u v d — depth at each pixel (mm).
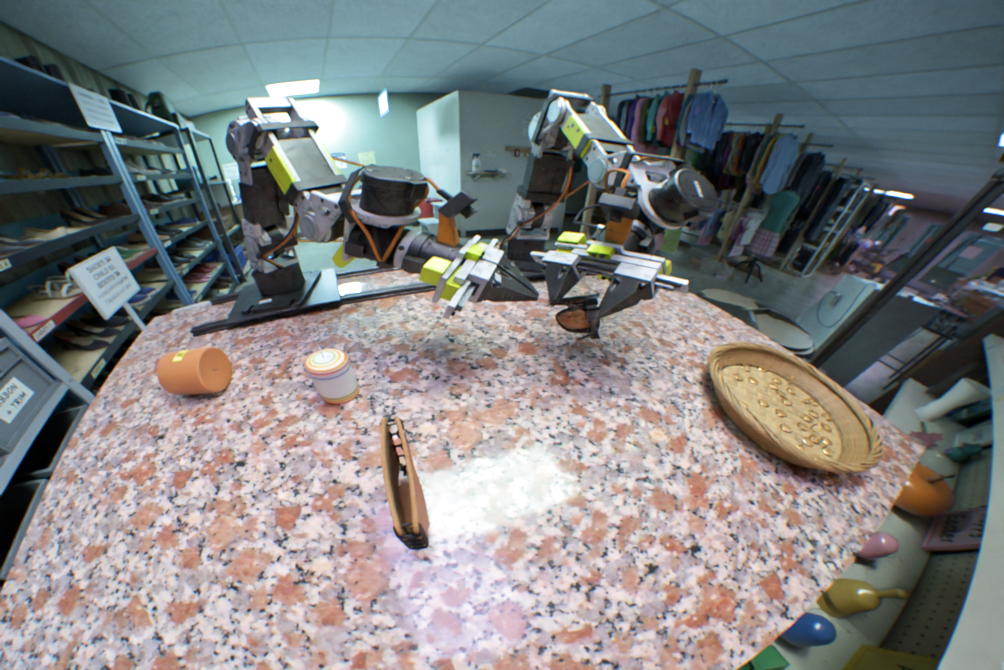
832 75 777
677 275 2618
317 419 365
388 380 415
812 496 212
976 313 679
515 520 255
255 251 498
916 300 622
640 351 445
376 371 431
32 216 749
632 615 168
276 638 167
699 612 156
